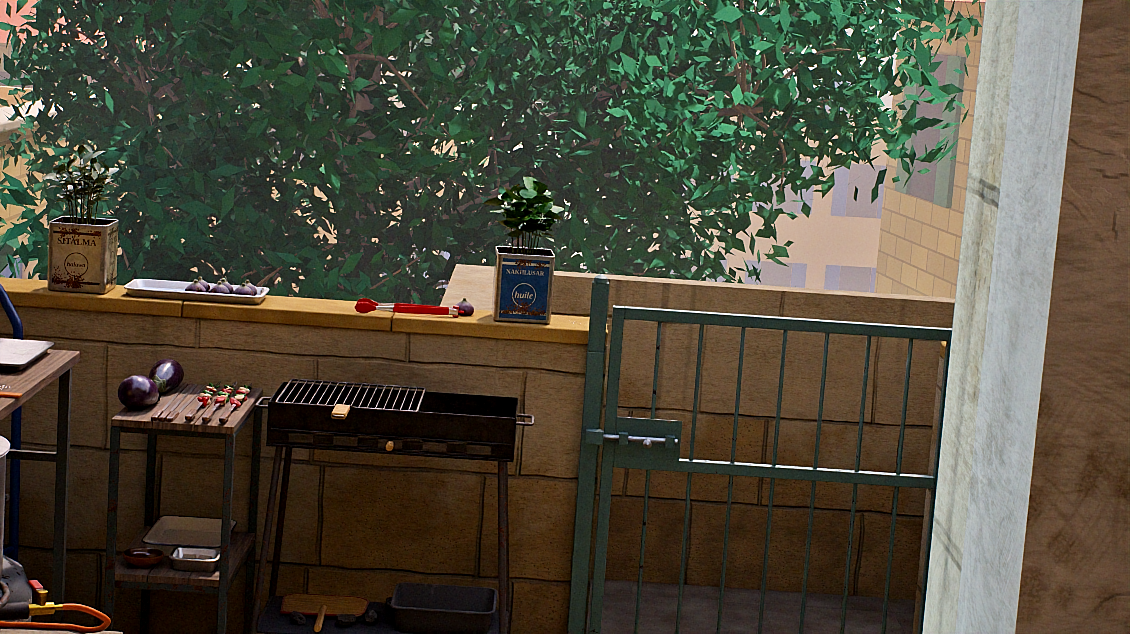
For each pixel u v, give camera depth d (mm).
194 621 5403
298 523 5364
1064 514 1358
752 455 6365
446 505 5358
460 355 5297
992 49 1565
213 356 5294
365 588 5392
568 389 5312
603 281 5220
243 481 5346
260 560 4977
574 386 5311
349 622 5080
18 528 5232
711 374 6325
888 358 6320
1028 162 1422
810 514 5331
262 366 5299
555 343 5294
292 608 5171
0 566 3863
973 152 1609
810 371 6325
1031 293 1387
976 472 1520
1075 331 1339
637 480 6376
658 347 5261
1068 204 1326
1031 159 1414
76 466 5337
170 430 4846
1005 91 1510
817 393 6336
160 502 5353
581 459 5293
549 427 5328
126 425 4822
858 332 5250
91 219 5327
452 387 5310
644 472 6372
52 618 4919
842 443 6361
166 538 5218
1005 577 1407
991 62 1566
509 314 5304
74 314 5276
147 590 5359
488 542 5374
